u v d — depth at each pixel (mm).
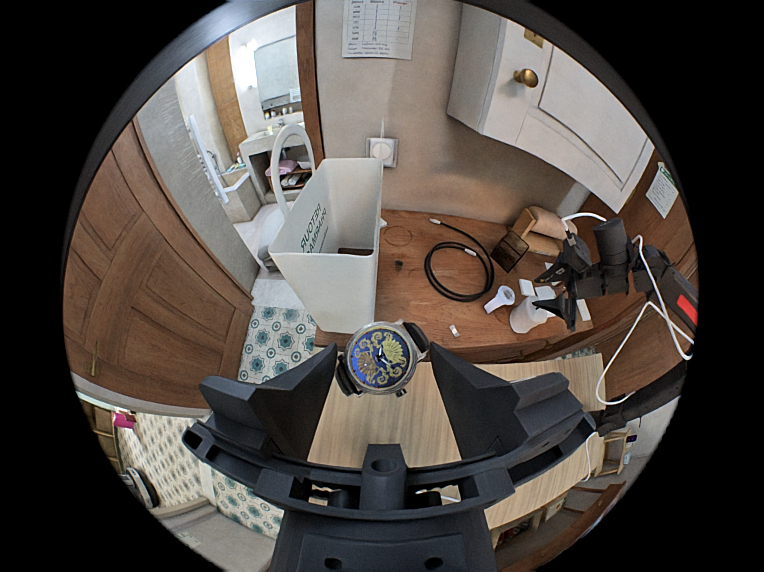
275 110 1344
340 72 230
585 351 1116
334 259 170
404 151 414
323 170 291
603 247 138
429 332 377
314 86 253
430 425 256
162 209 405
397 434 248
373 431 250
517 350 568
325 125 347
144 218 313
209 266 793
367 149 404
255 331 1193
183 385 520
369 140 383
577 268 176
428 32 130
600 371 264
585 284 182
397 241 504
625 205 201
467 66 158
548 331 375
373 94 283
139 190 243
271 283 1408
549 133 155
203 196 713
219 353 859
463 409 70
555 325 384
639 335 506
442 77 230
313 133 362
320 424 251
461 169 442
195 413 673
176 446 539
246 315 1181
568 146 156
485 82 139
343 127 356
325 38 144
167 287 497
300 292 228
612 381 729
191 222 666
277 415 53
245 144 1266
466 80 182
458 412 74
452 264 472
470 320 392
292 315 1279
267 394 50
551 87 85
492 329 381
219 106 1056
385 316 392
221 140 1442
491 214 566
